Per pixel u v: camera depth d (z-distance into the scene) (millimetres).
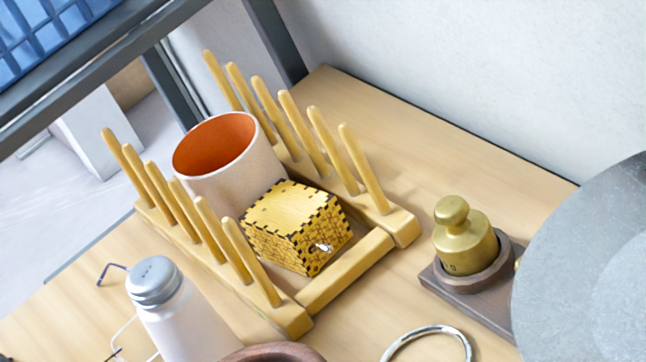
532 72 905
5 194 3023
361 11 1081
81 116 2793
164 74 1675
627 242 645
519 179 979
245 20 1345
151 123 2992
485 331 875
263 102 1036
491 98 988
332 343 927
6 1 1088
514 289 627
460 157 1027
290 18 1232
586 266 639
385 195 1029
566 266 639
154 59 1659
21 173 3066
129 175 1086
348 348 916
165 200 1017
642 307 609
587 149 913
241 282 987
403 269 956
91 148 2834
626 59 790
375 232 973
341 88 1169
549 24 840
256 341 960
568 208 658
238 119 1059
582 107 878
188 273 1055
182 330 895
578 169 946
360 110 1131
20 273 2747
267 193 1021
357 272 960
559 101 900
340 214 994
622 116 841
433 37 1000
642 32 755
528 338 604
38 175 3026
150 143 2927
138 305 891
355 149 938
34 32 1116
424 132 1070
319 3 1146
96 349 1029
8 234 2885
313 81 1196
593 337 608
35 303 1110
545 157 979
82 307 1078
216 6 1394
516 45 897
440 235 892
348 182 1001
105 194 2844
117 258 1111
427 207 997
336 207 989
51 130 3106
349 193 1009
